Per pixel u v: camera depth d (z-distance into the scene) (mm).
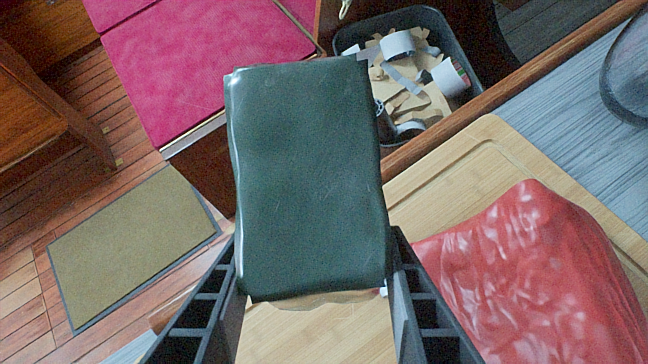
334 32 1048
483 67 1436
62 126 1299
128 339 1292
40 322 1373
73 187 1616
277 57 1129
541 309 245
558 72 414
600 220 320
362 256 113
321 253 114
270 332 325
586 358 221
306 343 317
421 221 345
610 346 219
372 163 119
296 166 117
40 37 1800
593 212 323
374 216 117
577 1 1601
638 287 293
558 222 256
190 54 1179
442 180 359
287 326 325
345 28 1046
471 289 282
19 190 1660
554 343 236
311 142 118
